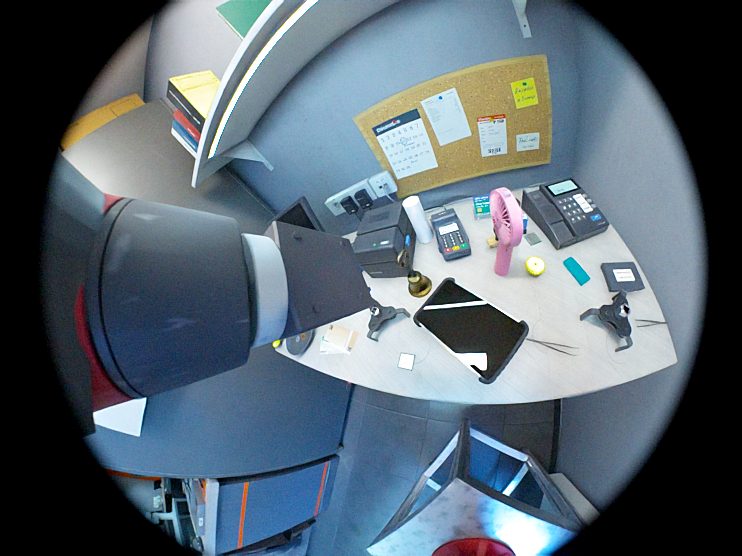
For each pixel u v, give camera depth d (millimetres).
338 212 680
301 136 438
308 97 323
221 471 197
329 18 97
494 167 395
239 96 189
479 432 452
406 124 364
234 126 287
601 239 179
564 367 149
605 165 130
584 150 182
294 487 386
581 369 124
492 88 209
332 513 393
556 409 340
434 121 338
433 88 261
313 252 99
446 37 140
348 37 171
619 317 87
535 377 177
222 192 487
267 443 417
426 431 653
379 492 468
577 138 186
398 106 324
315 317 78
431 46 170
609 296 133
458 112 297
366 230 471
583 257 205
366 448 713
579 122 147
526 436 363
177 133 221
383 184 532
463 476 172
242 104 225
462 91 245
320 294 88
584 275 188
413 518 117
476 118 294
